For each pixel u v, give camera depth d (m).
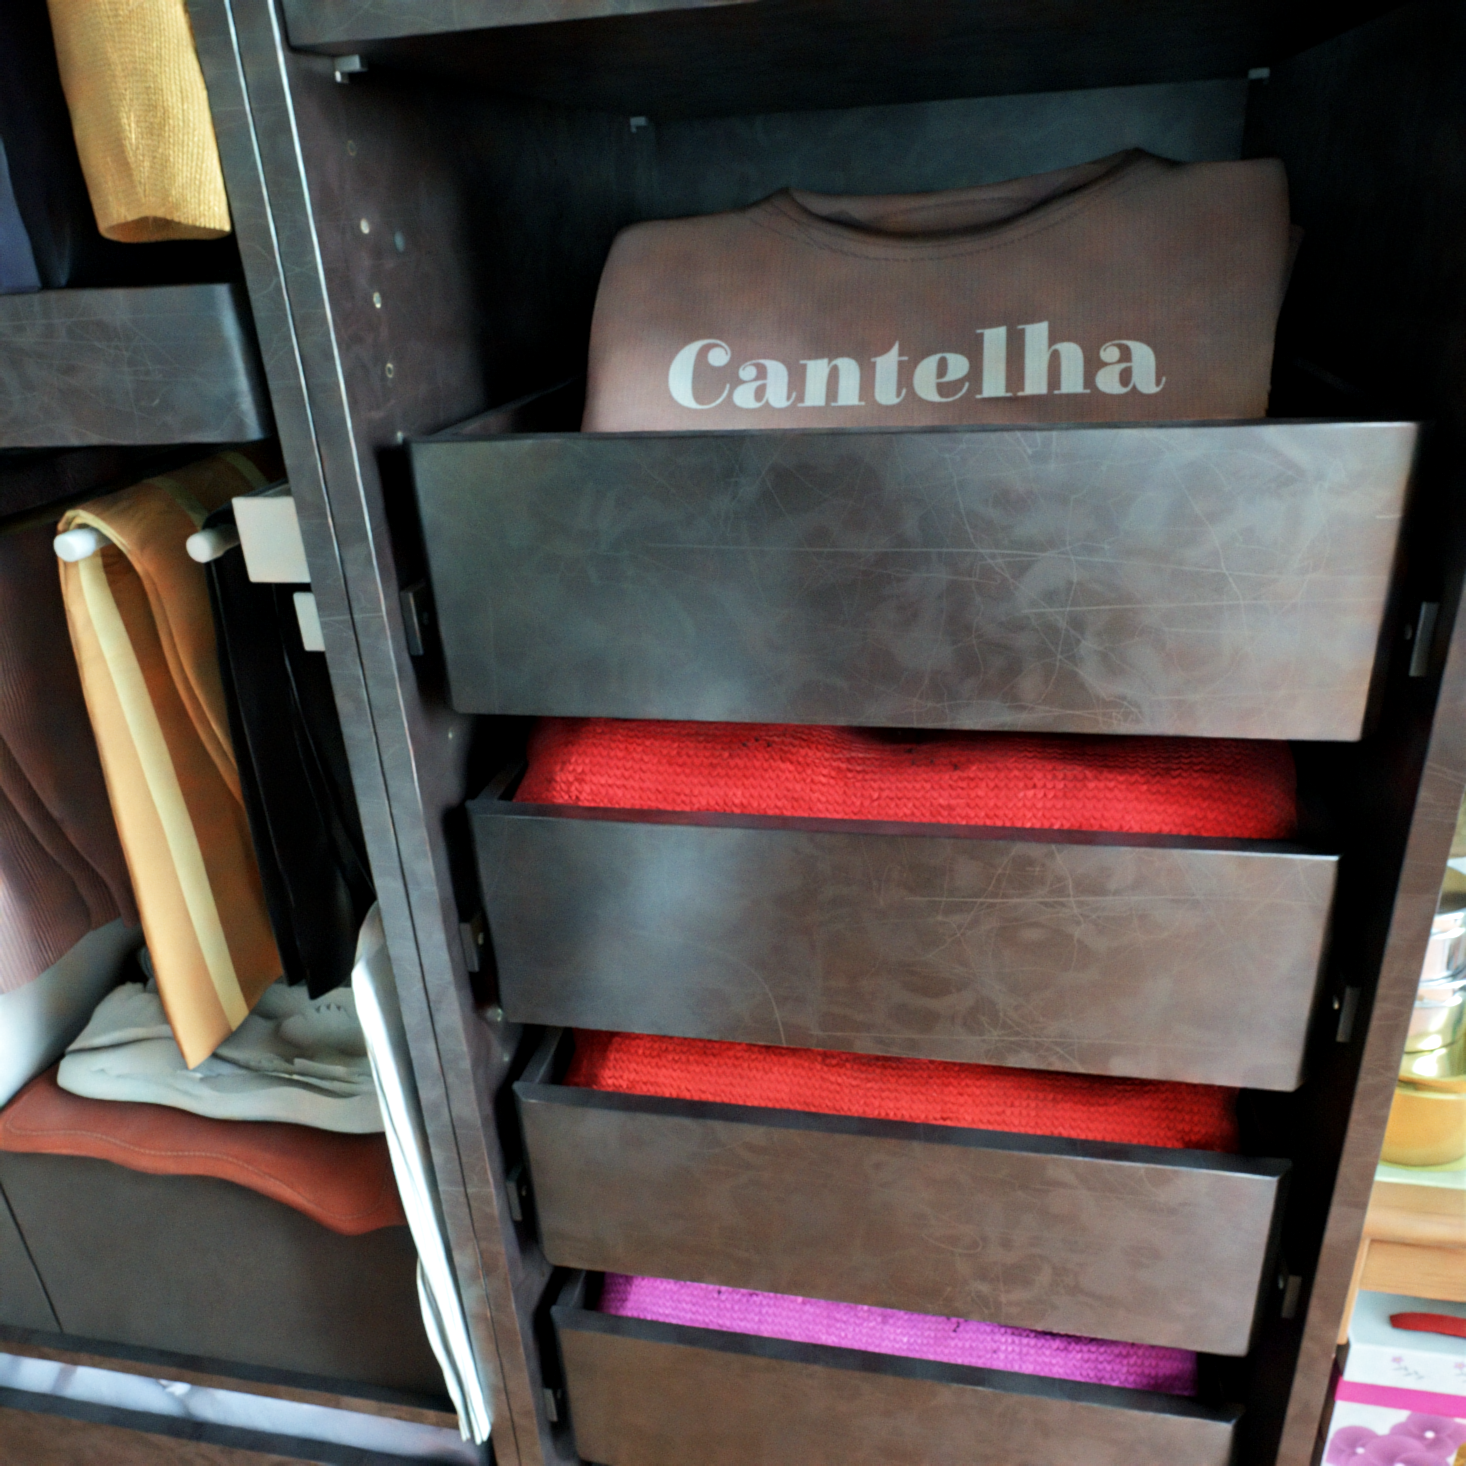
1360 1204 0.586
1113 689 0.511
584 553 0.534
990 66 0.692
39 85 0.513
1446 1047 0.777
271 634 0.663
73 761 0.795
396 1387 0.844
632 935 0.620
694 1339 0.753
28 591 0.746
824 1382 0.737
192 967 0.738
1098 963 0.570
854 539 0.506
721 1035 0.637
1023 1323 0.681
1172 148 0.902
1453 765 0.485
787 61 0.609
